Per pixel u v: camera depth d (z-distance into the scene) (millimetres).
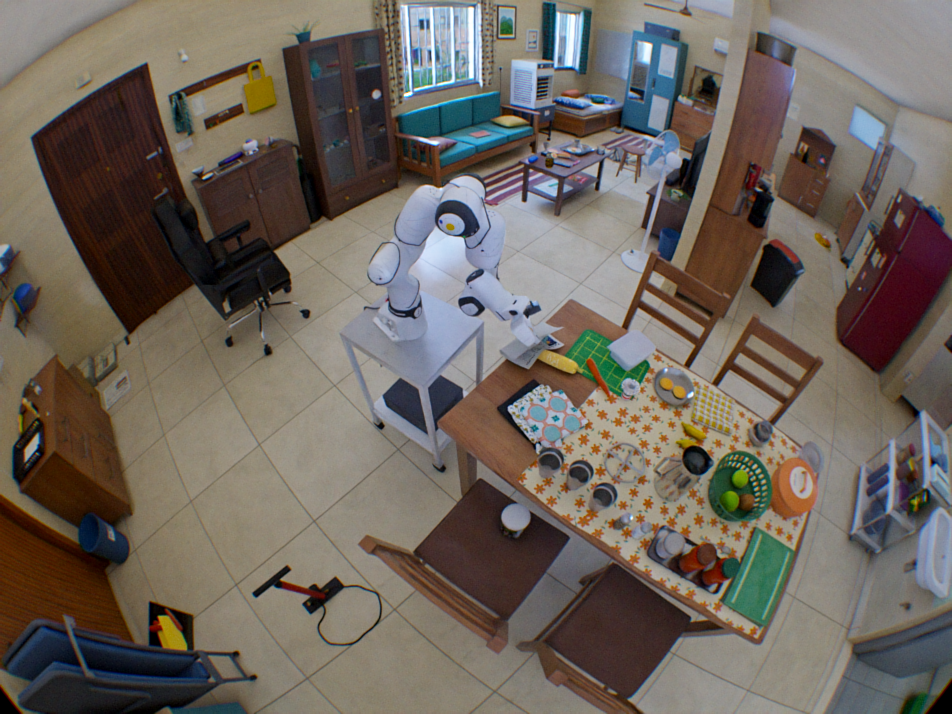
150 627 973
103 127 1479
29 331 1430
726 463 1025
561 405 1223
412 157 3804
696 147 2568
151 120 1816
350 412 2087
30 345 1395
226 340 2389
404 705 1039
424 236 1082
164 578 1263
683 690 973
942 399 1731
